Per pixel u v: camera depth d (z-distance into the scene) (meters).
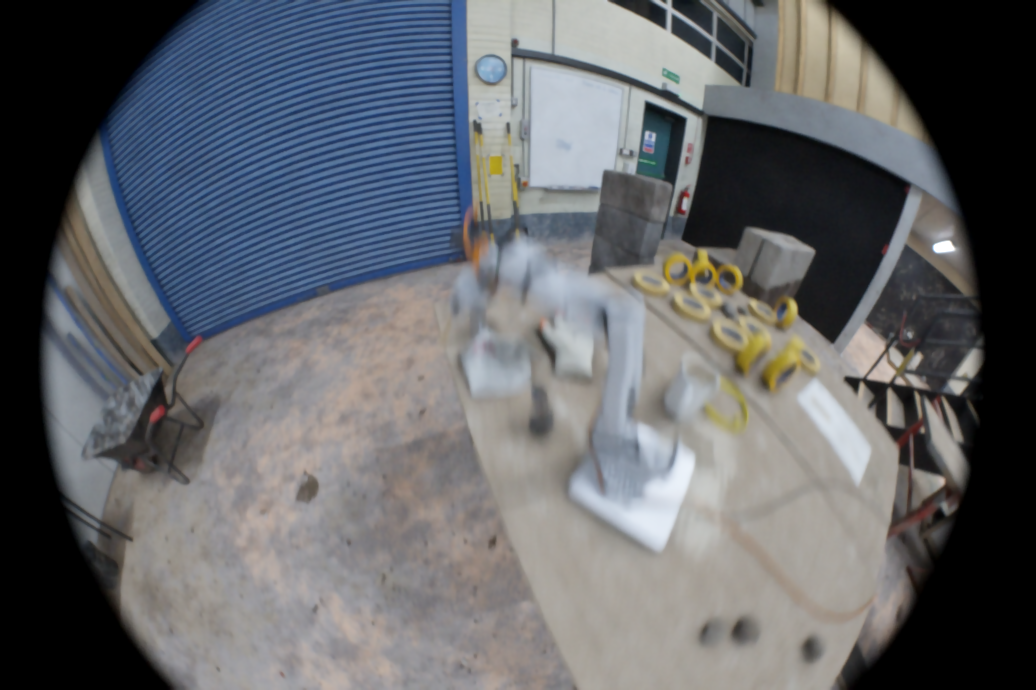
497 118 1.871
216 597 0.435
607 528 0.311
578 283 0.270
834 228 1.444
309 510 0.896
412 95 1.520
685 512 0.313
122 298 0.801
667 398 0.454
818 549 0.197
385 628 0.598
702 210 3.249
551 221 2.929
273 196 1.548
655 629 0.198
